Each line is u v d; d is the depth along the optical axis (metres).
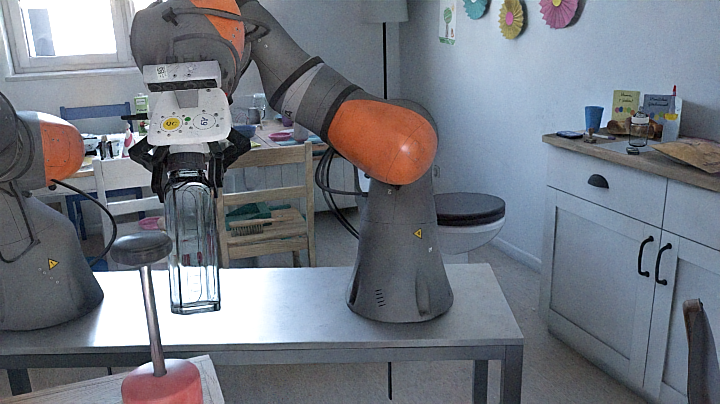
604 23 2.722
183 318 1.351
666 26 2.423
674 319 2.050
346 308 1.371
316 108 1.243
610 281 2.306
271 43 1.252
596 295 2.388
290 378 2.513
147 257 0.602
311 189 2.713
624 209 2.180
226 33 0.884
